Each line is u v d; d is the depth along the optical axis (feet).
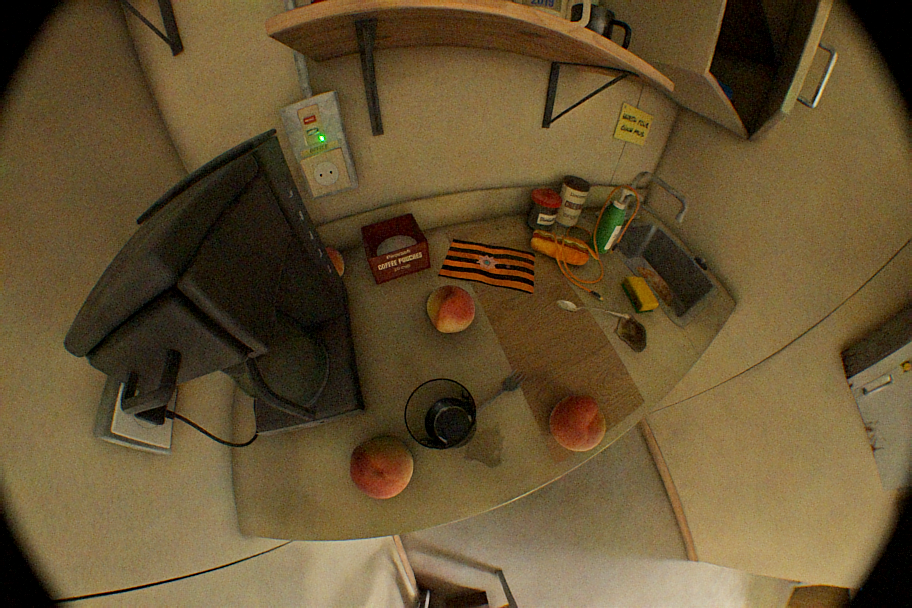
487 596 1.635
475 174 1.648
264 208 0.512
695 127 1.181
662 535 1.697
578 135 1.516
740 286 1.284
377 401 1.044
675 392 2.400
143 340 0.182
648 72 0.477
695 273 1.738
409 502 0.755
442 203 1.718
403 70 0.887
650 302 1.267
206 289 0.254
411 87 0.991
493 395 1.064
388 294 1.458
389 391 1.078
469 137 1.379
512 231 1.865
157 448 0.288
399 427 0.970
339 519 0.671
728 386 1.472
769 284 0.897
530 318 1.331
